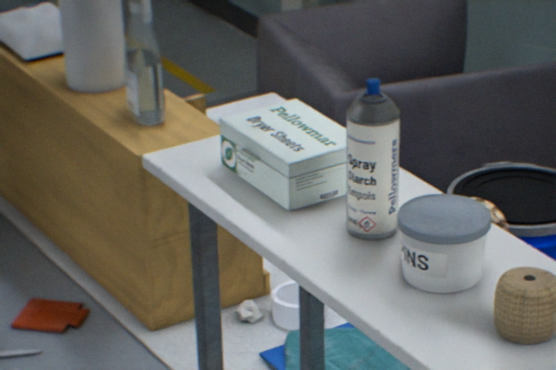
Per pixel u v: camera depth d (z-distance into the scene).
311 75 4.410
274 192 2.107
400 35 4.860
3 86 3.125
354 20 4.825
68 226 3.052
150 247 2.776
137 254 2.806
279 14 4.800
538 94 4.473
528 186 4.018
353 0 5.926
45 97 2.954
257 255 2.921
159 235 2.776
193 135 2.750
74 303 2.931
